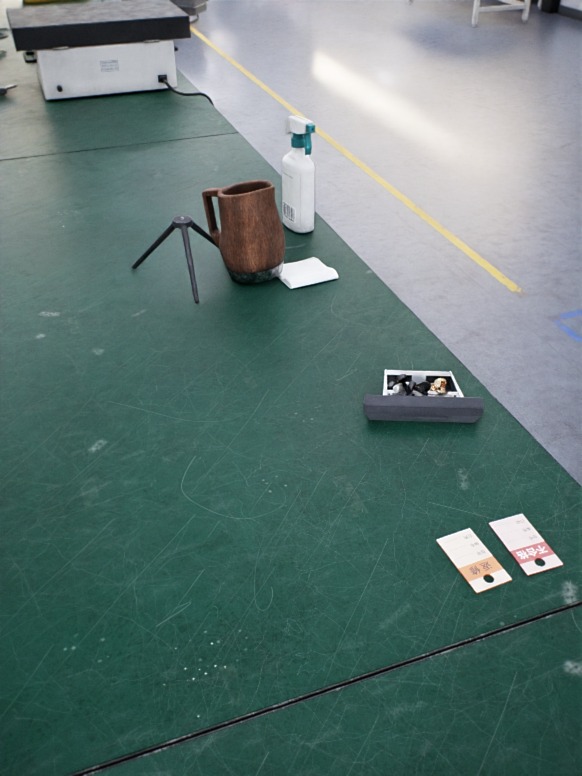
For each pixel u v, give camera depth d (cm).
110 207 181.7
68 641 83.7
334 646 83.1
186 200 185.1
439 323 290.9
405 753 73.4
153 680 79.8
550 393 254.3
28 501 101.3
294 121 157.6
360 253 339.9
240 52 657.0
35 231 170.7
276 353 130.2
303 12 805.7
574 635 84.2
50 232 170.3
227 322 138.6
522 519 98.2
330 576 91.0
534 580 90.4
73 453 109.2
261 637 84.1
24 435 112.5
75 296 146.5
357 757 73.1
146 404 118.6
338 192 398.2
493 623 85.5
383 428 113.7
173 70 261.2
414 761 72.8
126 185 193.2
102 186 192.6
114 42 249.8
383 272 325.1
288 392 121.1
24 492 102.7
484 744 74.1
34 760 72.9
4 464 107.3
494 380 260.4
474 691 78.7
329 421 115.1
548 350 275.5
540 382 259.4
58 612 86.8
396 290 312.1
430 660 81.7
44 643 83.5
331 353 130.2
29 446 110.5
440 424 114.4
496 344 278.8
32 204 183.3
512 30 729.0
